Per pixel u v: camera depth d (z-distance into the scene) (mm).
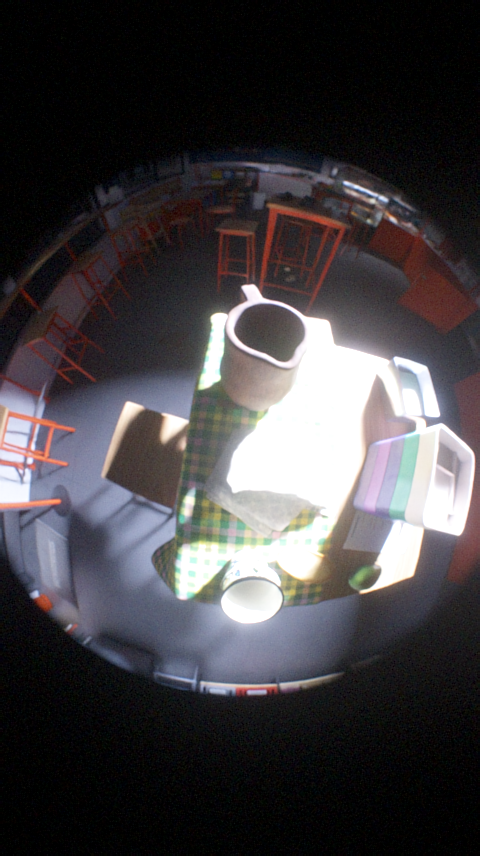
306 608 1057
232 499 278
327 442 346
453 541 1168
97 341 1586
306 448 323
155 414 659
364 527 313
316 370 395
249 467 277
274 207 756
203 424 348
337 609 1043
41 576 865
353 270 2142
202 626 977
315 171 1911
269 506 287
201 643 910
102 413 1398
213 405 359
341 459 347
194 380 1508
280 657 872
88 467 1273
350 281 2032
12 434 965
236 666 822
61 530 1088
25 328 932
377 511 249
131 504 1233
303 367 395
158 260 1975
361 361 413
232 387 274
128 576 1062
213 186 1853
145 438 635
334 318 1781
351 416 374
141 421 650
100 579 1013
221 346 392
